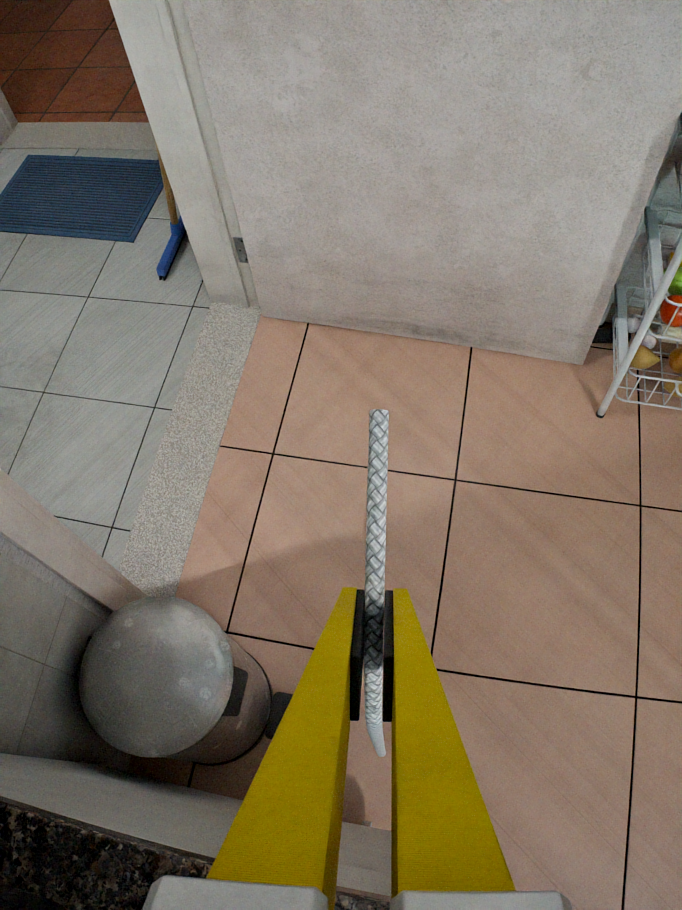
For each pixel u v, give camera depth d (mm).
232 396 1683
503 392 1649
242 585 1454
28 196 2111
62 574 943
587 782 1220
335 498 1540
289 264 1579
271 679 1355
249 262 1603
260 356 1740
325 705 113
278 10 1013
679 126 1168
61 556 935
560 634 1364
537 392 1644
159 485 1576
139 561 1488
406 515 1511
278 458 1597
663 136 1055
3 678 825
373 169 1274
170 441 1631
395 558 1465
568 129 1093
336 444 1606
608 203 1211
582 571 1425
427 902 66
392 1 962
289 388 1689
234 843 80
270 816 85
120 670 969
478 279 1482
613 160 1124
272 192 1384
